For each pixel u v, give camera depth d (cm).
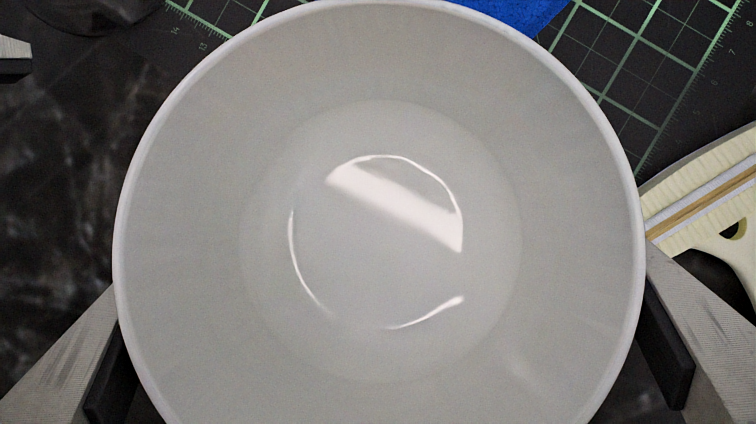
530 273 15.1
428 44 11.2
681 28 23.7
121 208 9.5
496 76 11.3
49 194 25.2
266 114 13.5
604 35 23.8
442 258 17.3
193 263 12.7
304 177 17.3
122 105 24.9
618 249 10.1
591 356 10.2
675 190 22.1
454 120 16.2
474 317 16.9
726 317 9.2
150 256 10.6
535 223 14.8
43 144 25.1
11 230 25.4
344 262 17.4
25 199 25.3
